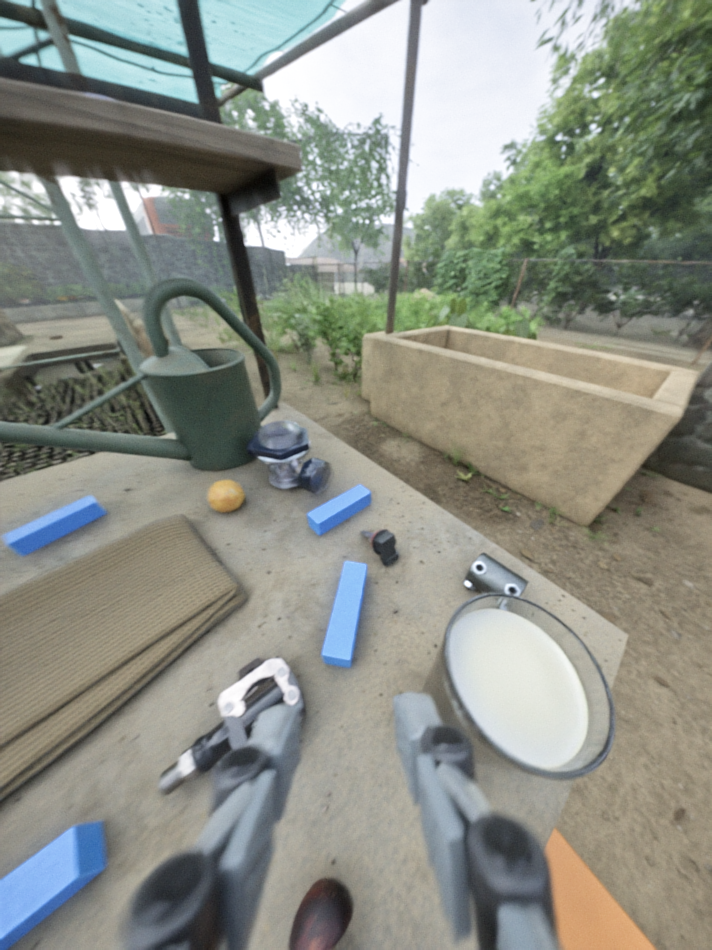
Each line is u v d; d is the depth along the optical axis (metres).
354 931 0.130
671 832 0.601
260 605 0.270
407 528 0.354
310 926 0.115
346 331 2.601
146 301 0.321
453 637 0.145
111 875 0.141
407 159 1.635
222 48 1.862
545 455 1.404
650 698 0.821
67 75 0.268
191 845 0.151
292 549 0.326
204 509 0.379
